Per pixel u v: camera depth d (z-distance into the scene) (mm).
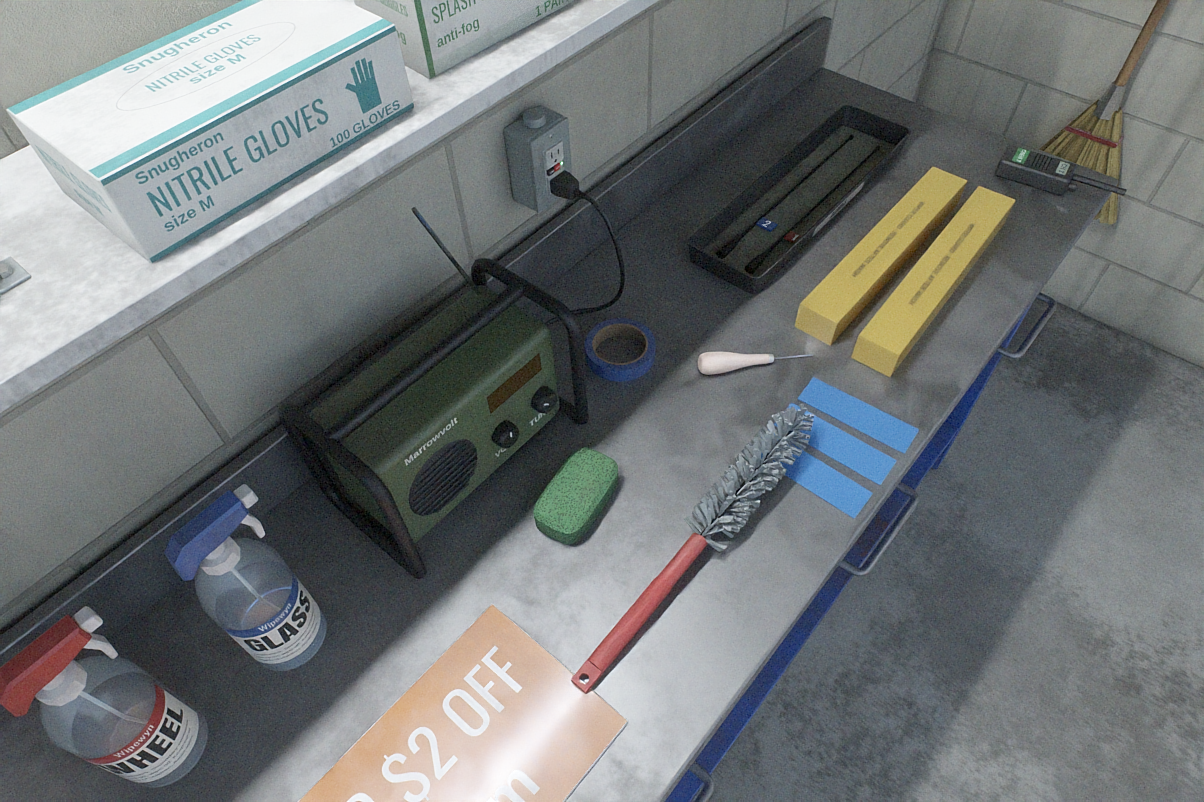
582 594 958
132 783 843
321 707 886
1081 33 1961
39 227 574
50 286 536
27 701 667
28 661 656
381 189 944
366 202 937
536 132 1042
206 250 554
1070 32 1976
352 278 982
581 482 1007
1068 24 1968
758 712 1742
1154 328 2306
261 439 987
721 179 1432
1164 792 1626
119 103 542
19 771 853
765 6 1408
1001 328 1199
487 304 953
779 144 1491
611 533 1007
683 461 1070
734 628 928
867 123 1487
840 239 1328
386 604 957
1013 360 2324
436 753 848
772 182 1407
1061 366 2305
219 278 836
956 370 1152
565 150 1093
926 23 2080
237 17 610
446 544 1004
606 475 1012
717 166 1455
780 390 1138
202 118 529
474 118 1002
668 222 1365
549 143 1058
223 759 855
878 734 1708
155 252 544
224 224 571
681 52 1280
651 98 1282
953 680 1773
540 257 1217
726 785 1655
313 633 897
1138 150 2041
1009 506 2033
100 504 867
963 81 2225
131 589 924
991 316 1214
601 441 1093
